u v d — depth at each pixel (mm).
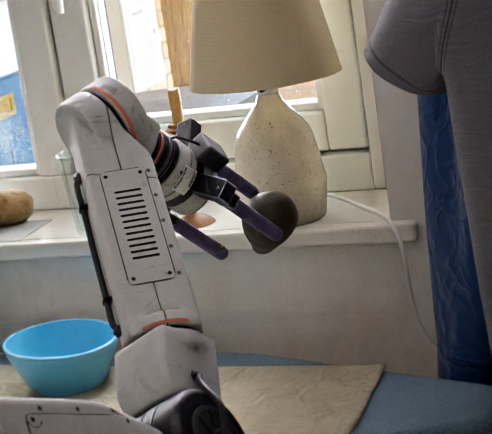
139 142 1264
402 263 1538
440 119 1380
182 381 1065
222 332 1646
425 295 1539
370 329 1575
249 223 1360
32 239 1707
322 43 1512
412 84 1252
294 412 1363
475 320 1374
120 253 1153
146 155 1224
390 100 1490
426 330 1550
